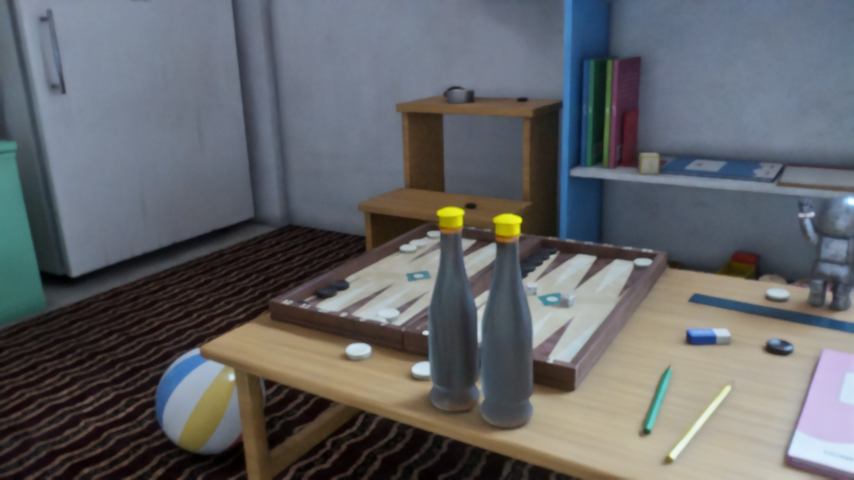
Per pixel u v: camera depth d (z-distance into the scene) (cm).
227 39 215.9
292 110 228.6
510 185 193.3
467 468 106.3
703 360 73.7
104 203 187.7
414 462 108.3
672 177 144.8
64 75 173.5
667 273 99.1
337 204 229.2
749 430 60.9
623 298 84.0
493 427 62.9
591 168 156.2
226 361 78.8
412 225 187.0
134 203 195.7
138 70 191.0
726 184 138.9
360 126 215.5
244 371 77.7
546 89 180.1
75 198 180.5
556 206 181.6
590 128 155.0
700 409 64.5
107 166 187.0
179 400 103.0
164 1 195.0
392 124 208.9
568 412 64.8
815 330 79.6
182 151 207.2
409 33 197.3
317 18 213.0
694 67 158.5
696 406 65.0
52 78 171.0
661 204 171.2
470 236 115.0
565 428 62.3
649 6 160.1
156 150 199.5
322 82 218.7
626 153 157.7
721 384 68.7
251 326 86.2
